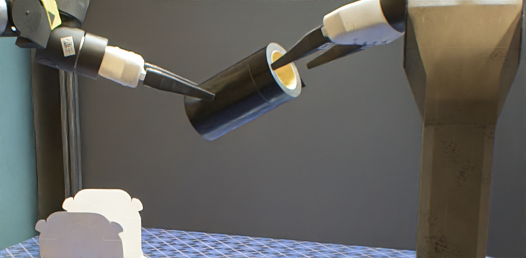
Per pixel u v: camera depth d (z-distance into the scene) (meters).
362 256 1.776
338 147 1.826
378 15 1.008
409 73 0.694
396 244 1.820
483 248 0.691
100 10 1.986
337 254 1.795
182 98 1.950
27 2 1.105
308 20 1.793
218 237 1.956
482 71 0.663
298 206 1.892
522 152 1.677
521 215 1.704
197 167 1.972
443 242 0.693
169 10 1.916
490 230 1.734
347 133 1.811
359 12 1.006
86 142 2.079
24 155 2.218
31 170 2.247
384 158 1.791
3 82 2.123
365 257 1.768
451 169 0.677
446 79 0.668
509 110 1.670
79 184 2.101
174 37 1.925
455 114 0.666
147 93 1.983
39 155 2.290
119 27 1.976
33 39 1.124
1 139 2.139
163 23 1.929
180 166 1.989
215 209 1.976
